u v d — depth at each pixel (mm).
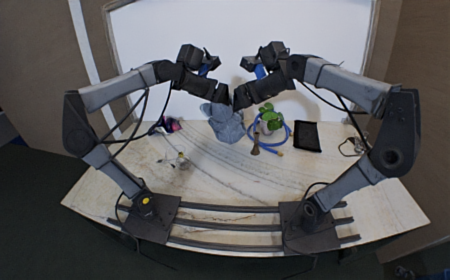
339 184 253
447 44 314
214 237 424
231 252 380
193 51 385
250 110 1003
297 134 824
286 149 763
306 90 876
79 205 481
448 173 350
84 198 517
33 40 826
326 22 625
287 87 364
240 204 524
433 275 308
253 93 421
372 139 991
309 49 733
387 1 513
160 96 1004
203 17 698
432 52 397
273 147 784
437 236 335
